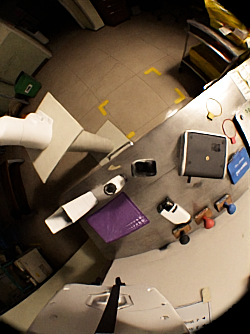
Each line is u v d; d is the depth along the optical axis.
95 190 0.399
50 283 0.475
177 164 0.296
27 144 0.398
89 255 0.795
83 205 0.328
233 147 0.215
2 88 1.572
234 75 0.164
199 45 0.481
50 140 0.472
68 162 1.561
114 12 0.816
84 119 1.435
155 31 0.930
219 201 0.233
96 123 1.374
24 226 2.389
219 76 0.492
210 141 0.221
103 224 0.391
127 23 1.064
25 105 2.029
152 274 0.215
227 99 0.205
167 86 1.027
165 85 1.034
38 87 1.754
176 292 0.109
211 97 0.232
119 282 0.101
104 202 0.388
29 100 1.965
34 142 0.416
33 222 2.120
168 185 0.308
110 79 1.273
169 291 0.123
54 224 0.323
